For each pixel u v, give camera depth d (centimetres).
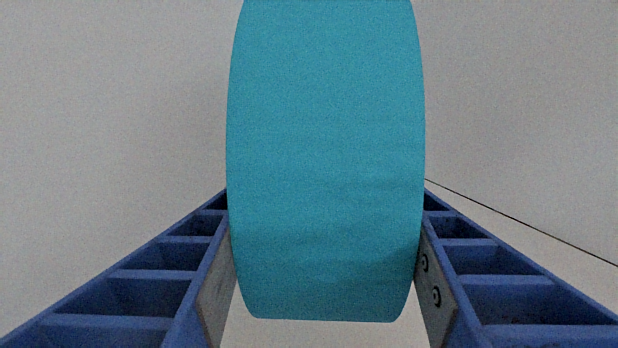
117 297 7.3
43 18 14.8
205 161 26.4
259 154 7.9
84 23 16.1
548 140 24.7
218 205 9.9
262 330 26.3
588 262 27.7
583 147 23.3
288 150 7.8
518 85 23.7
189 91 22.5
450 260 7.9
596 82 20.5
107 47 17.4
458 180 32.8
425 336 24.9
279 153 7.8
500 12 21.6
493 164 29.1
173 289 7.0
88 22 16.2
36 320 5.9
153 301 7.3
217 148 26.9
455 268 8.0
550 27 20.3
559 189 26.5
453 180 33.3
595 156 23.2
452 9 23.4
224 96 25.1
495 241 7.7
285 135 7.8
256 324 26.7
